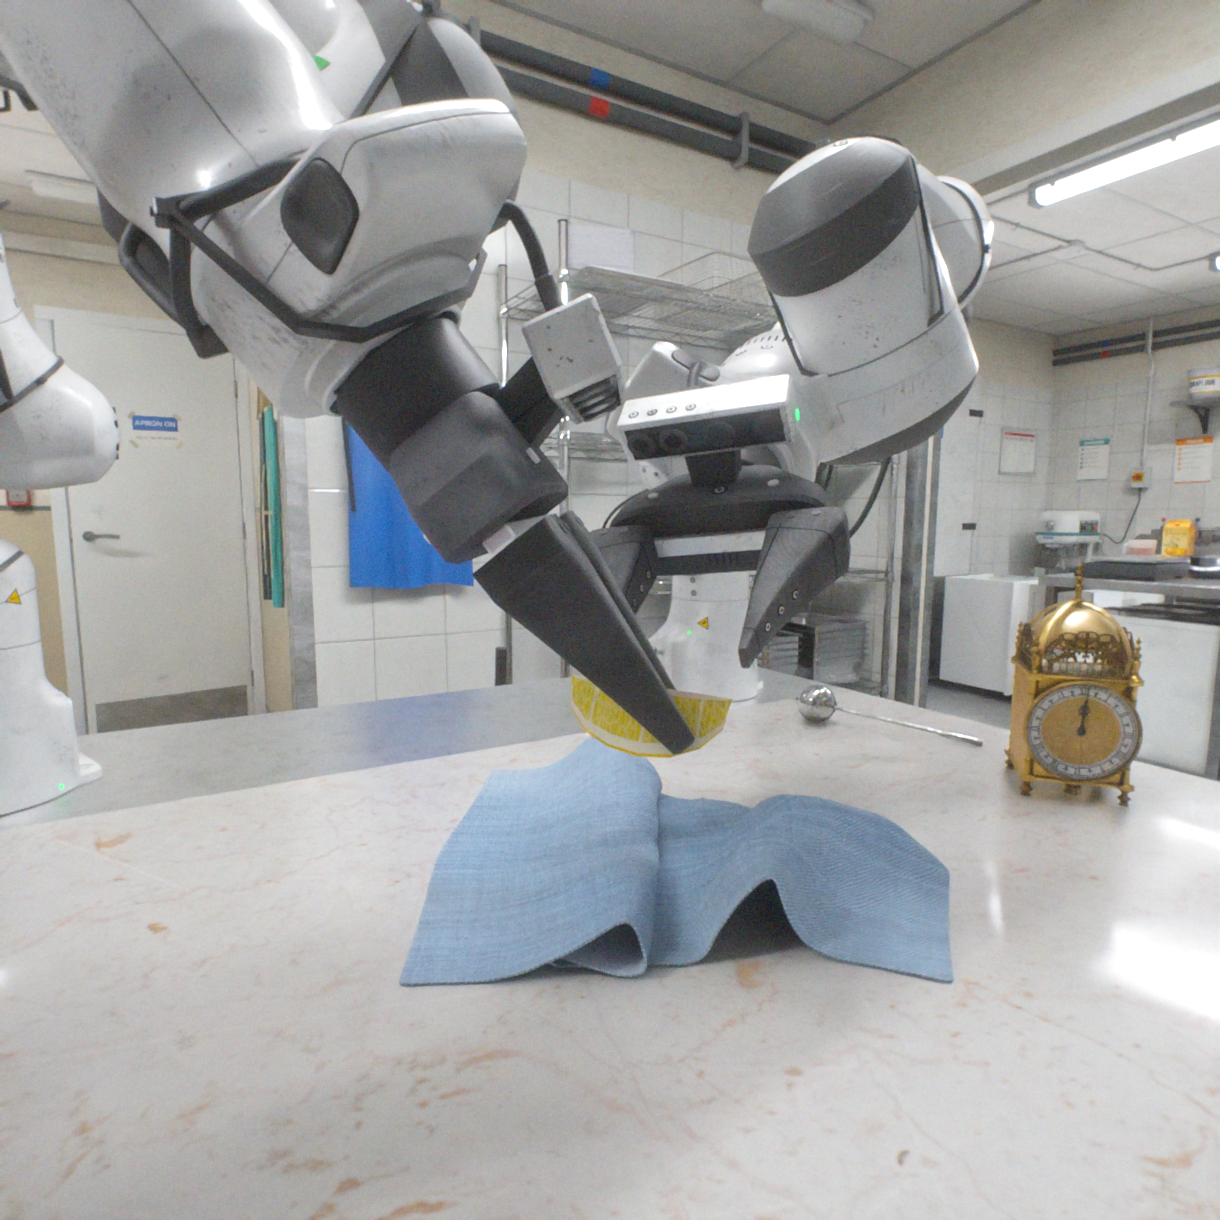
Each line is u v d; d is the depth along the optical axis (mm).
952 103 2248
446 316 289
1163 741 2839
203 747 842
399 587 2044
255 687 4182
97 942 381
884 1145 260
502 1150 257
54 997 337
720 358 2532
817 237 419
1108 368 5433
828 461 513
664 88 2315
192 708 4001
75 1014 326
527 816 535
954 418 5085
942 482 5095
